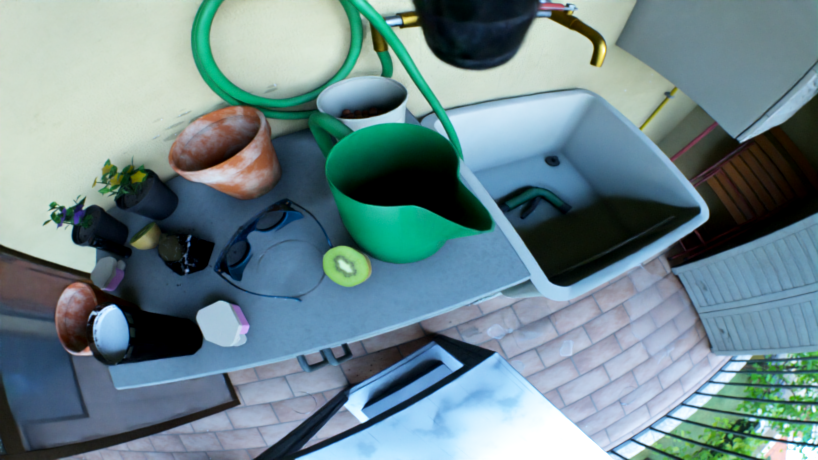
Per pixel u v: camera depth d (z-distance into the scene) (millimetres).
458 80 507
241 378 1090
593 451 253
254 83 371
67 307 270
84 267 598
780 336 540
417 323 1180
